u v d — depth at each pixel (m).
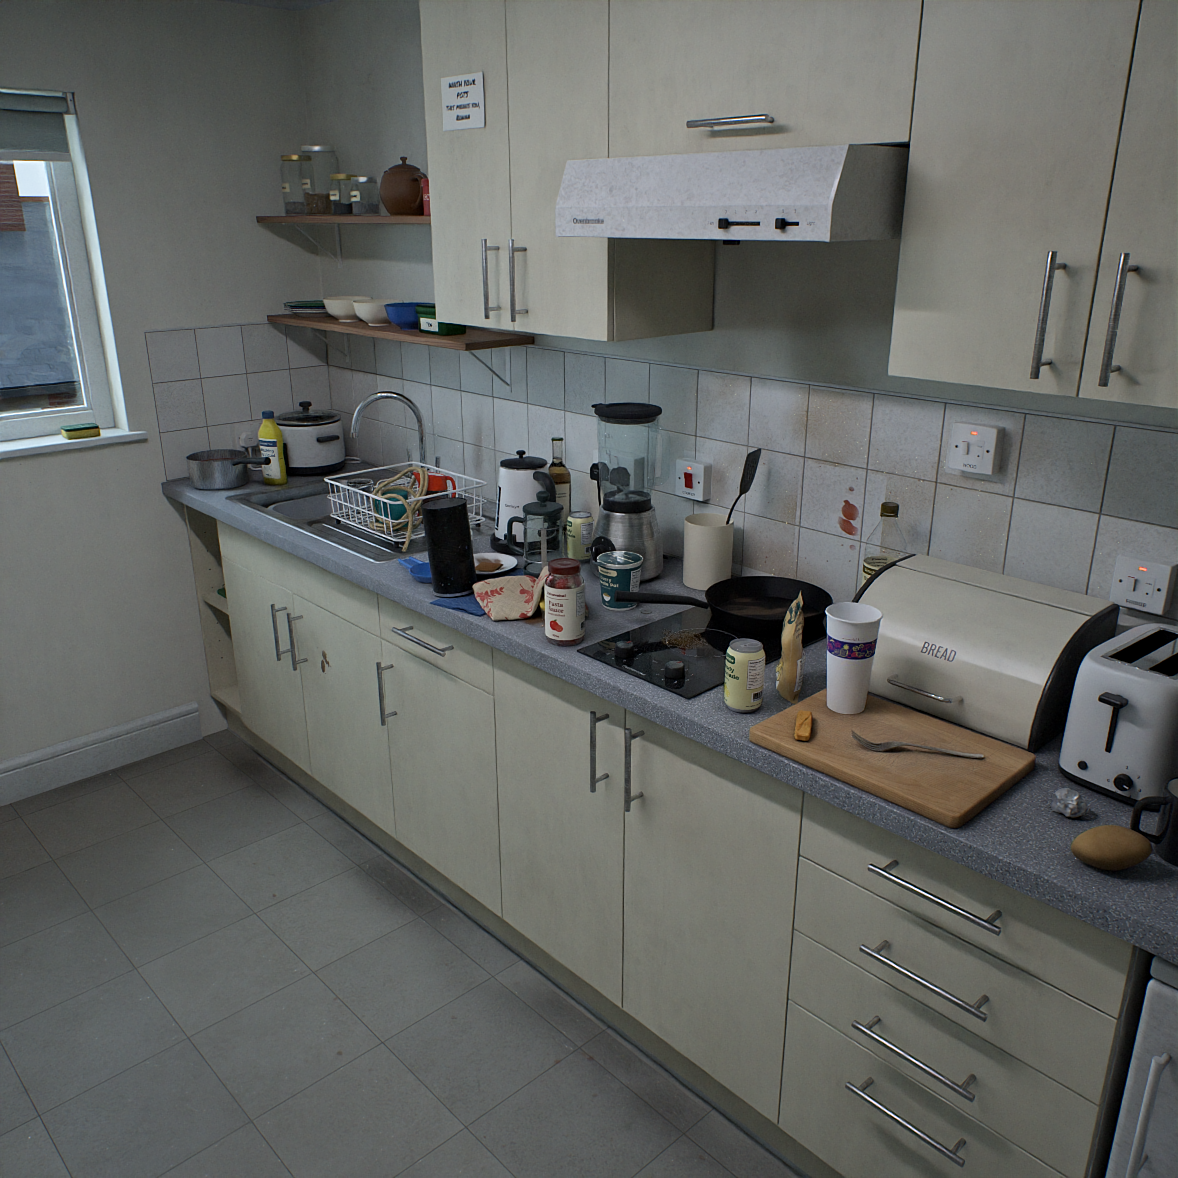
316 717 2.932
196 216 3.160
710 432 2.375
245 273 3.305
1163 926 1.229
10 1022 2.339
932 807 1.437
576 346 2.643
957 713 1.702
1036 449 1.830
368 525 2.705
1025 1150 1.496
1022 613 1.708
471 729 2.334
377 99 3.016
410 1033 2.299
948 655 1.720
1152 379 1.367
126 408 3.160
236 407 3.390
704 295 2.252
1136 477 1.719
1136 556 1.735
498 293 2.309
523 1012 2.358
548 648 2.019
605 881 2.093
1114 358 1.396
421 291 3.080
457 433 3.107
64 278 3.071
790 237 1.543
